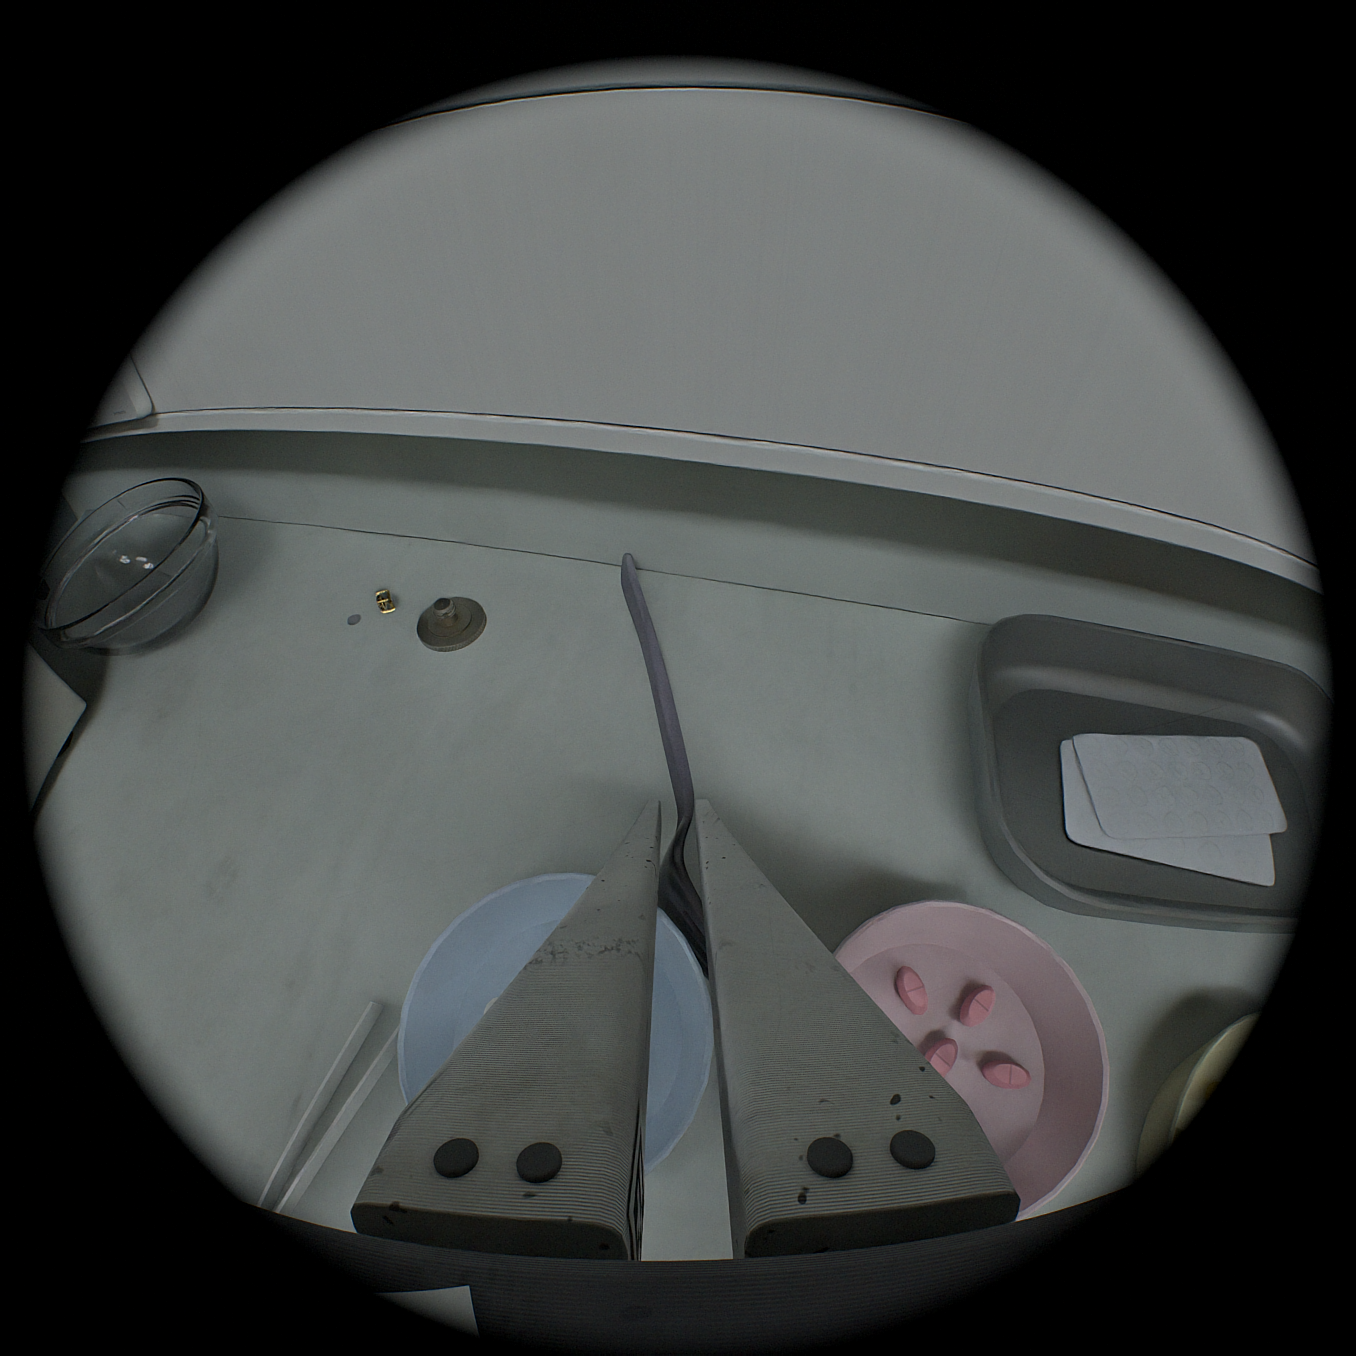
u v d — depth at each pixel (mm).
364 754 205
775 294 124
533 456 219
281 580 261
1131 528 146
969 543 205
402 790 197
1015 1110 136
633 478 217
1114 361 114
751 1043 68
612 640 234
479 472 231
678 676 223
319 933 169
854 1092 59
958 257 108
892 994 155
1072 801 184
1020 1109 136
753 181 106
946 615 235
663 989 157
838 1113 56
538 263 129
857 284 118
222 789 197
